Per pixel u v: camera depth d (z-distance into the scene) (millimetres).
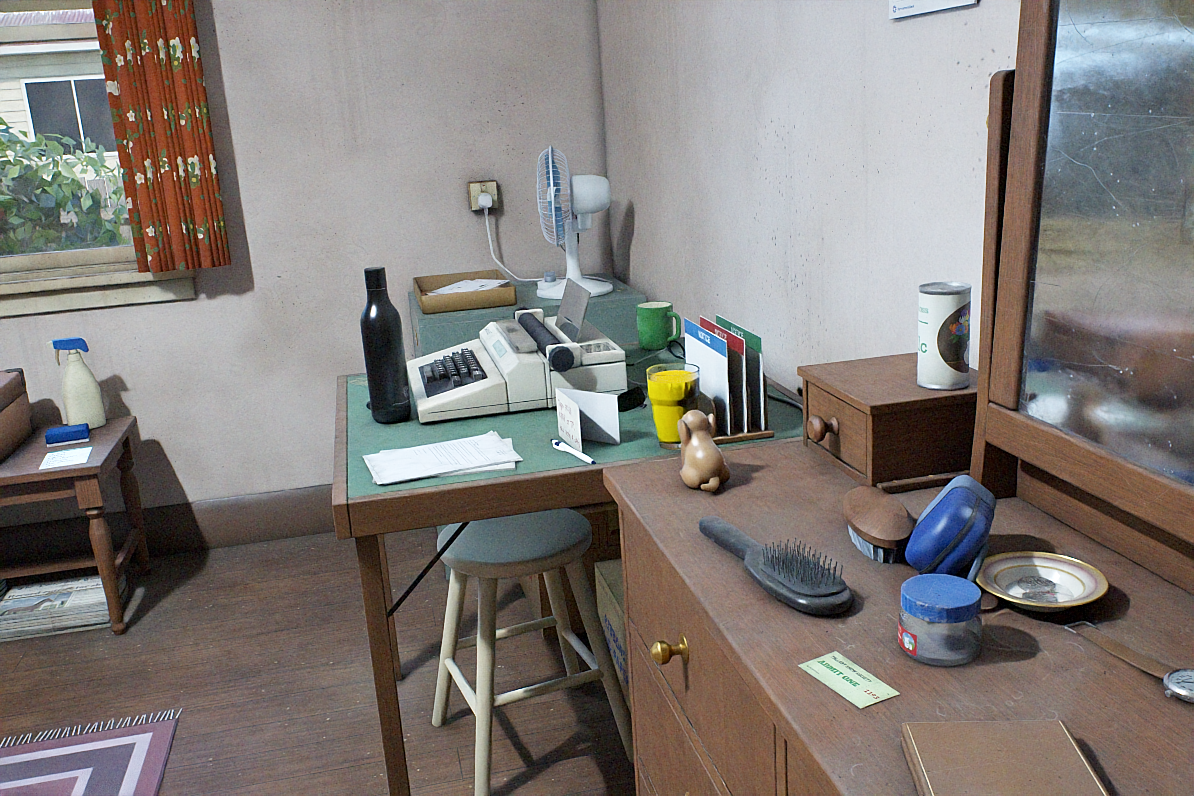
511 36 3045
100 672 2494
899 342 1544
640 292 2976
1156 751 707
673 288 2651
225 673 2453
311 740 2162
